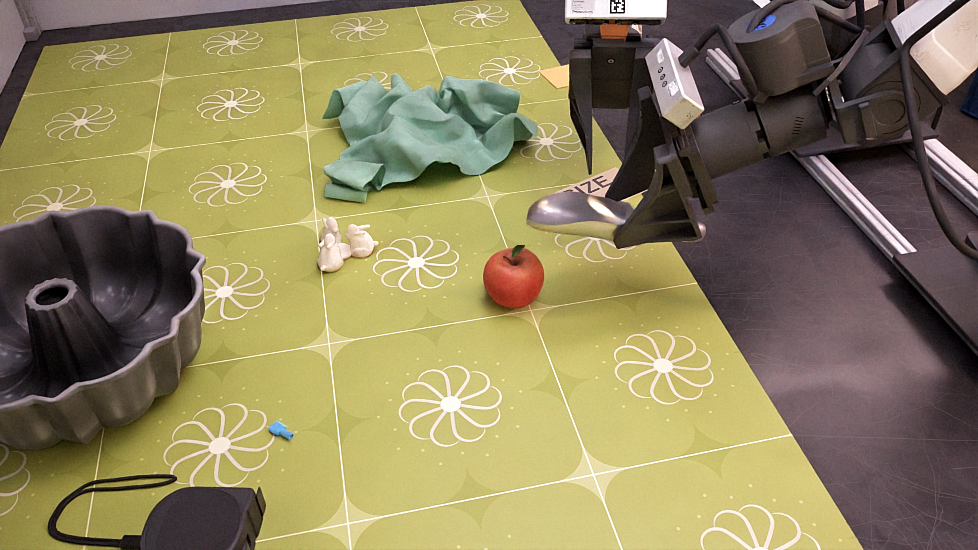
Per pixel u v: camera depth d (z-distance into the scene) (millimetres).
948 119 2810
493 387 761
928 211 958
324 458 703
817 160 1006
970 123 2789
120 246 838
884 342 799
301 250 917
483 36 1325
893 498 666
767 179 1012
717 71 1217
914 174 1016
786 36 645
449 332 816
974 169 2578
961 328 776
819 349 793
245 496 628
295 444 714
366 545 640
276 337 814
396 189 1004
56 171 1045
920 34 616
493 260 815
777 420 727
